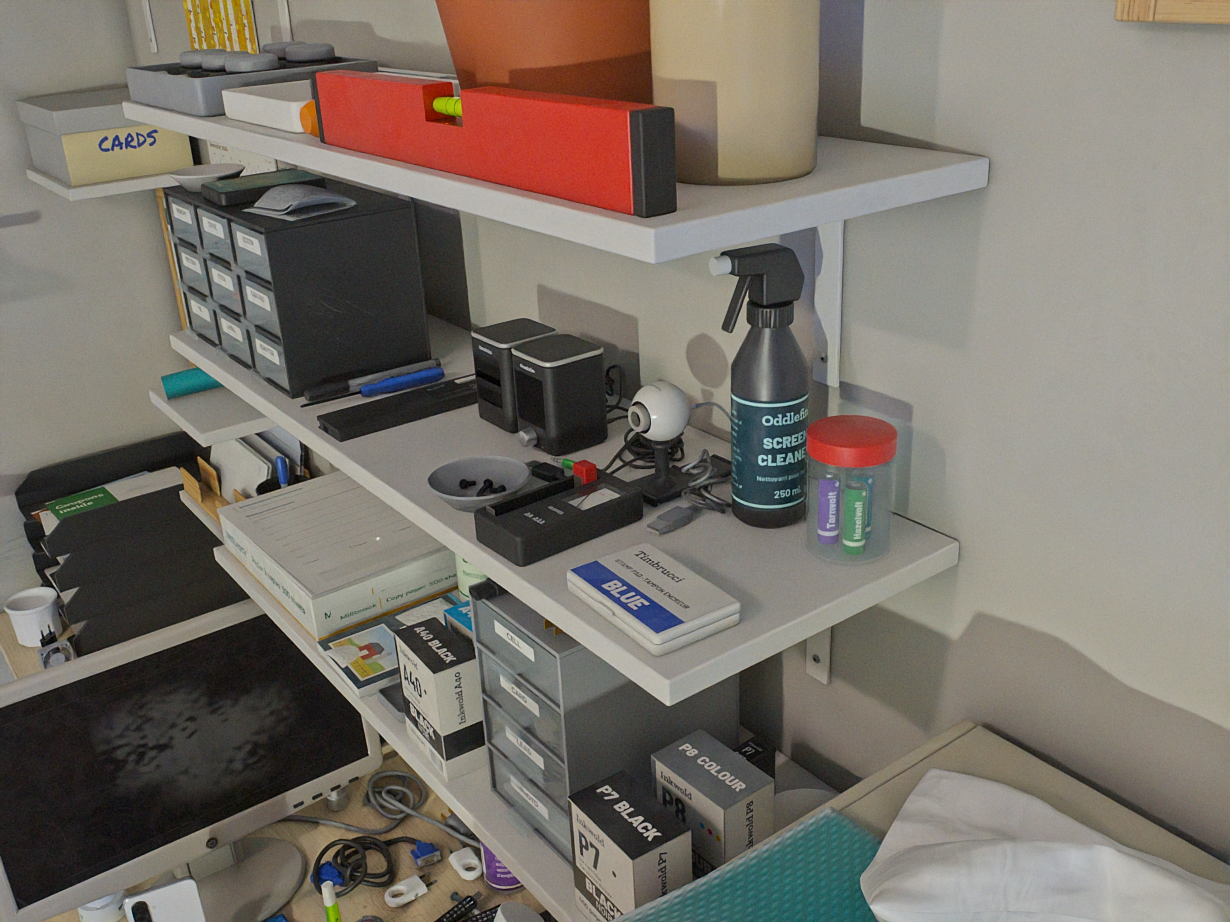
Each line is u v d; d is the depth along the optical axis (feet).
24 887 4.384
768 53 2.063
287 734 4.901
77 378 7.072
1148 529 2.258
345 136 2.772
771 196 2.050
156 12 6.199
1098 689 2.458
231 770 4.785
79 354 7.038
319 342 3.708
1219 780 2.281
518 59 2.456
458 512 2.909
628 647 2.315
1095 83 2.095
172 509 6.739
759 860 2.265
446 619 3.546
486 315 4.169
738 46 2.052
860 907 2.144
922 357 2.599
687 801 2.835
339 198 3.671
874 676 3.023
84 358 7.062
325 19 4.565
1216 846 2.327
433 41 3.941
